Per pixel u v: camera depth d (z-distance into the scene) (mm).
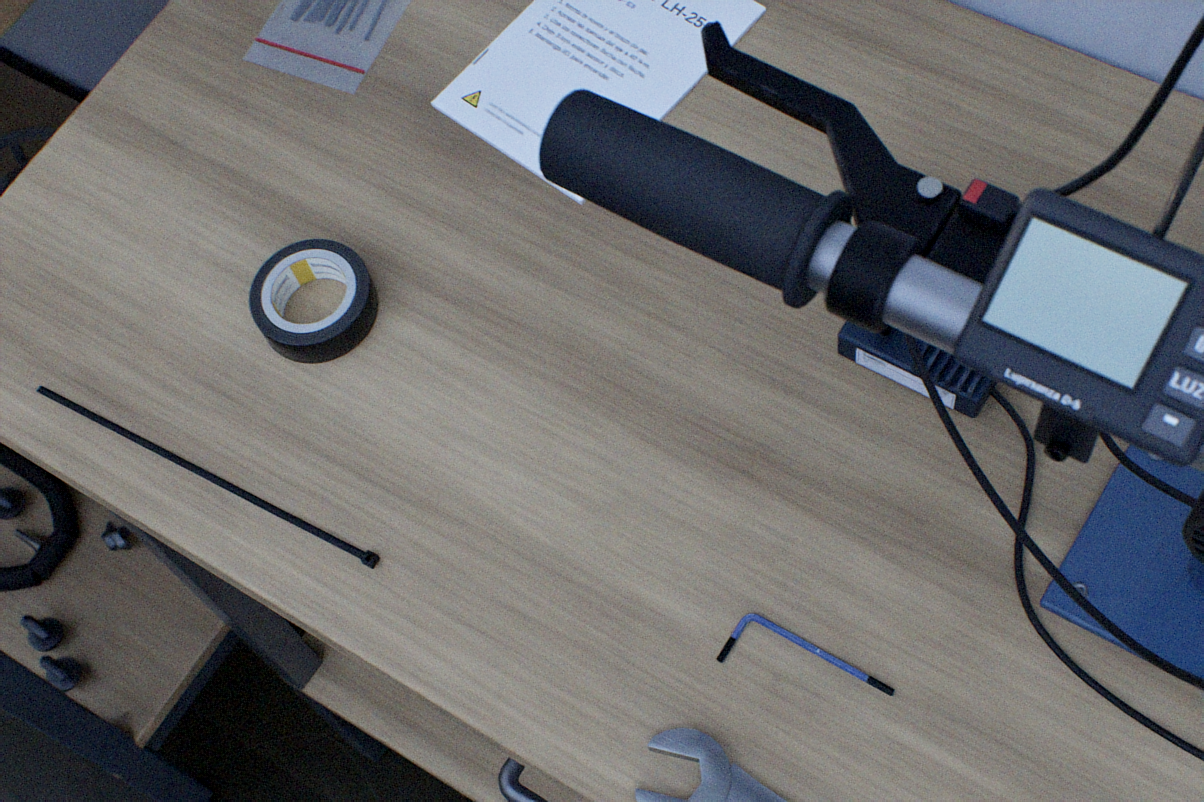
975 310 421
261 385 738
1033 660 639
